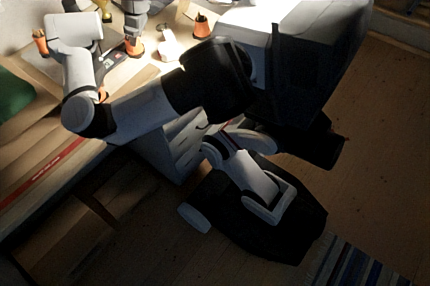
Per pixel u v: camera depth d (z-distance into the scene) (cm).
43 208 165.3
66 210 152.2
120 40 106.6
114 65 103.1
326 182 173.3
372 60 225.5
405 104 202.2
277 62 55.7
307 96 62.6
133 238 159.2
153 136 129.2
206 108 56.1
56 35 67.4
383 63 223.5
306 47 53.8
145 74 99.9
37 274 136.2
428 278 145.0
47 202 165.4
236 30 59.7
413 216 161.2
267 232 142.3
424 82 212.2
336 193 169.5
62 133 90.0
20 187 80.6
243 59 59.4
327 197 168.4
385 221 160.2
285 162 181.1
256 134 91.1
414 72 217.7
